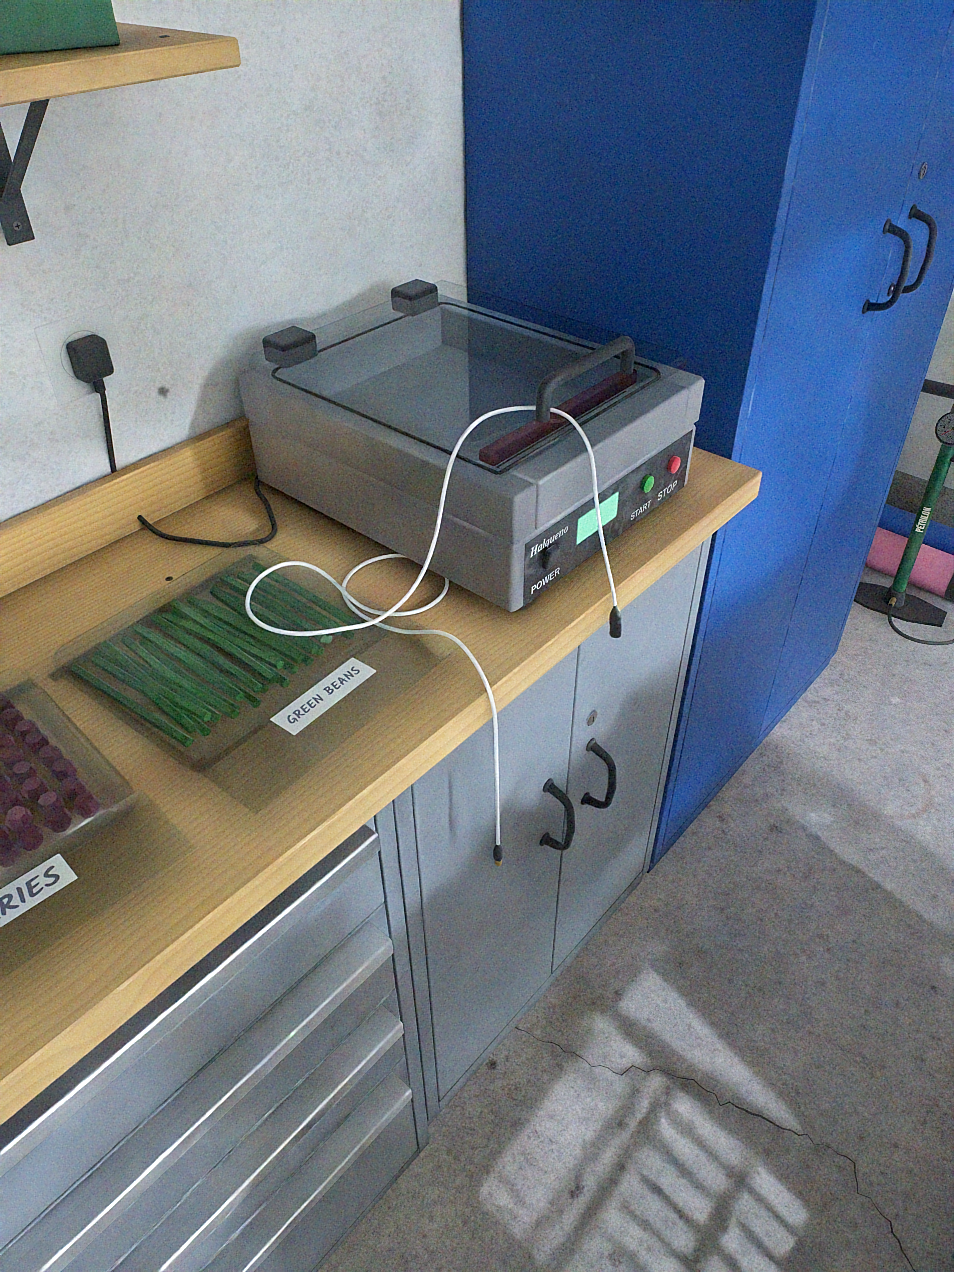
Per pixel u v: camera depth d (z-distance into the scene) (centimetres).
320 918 84.8
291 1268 117.2
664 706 137.3
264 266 104.3
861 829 182.7
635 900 170.6
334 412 93.2
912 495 266.3
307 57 97.1
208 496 109.5
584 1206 131.4
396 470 89.9
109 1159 75.0
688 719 149.6
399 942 100.0
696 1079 145.2
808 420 132.0
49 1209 72.0
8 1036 58.9
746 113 93.8
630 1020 152.8
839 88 95.3
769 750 199.1
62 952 63.5
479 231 124.5
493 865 113.3
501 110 112.8
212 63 69.1
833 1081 144.7
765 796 189.3
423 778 90.4
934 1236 127.9
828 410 137.0
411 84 108.9
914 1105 141.7
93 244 88.4
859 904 169.5
